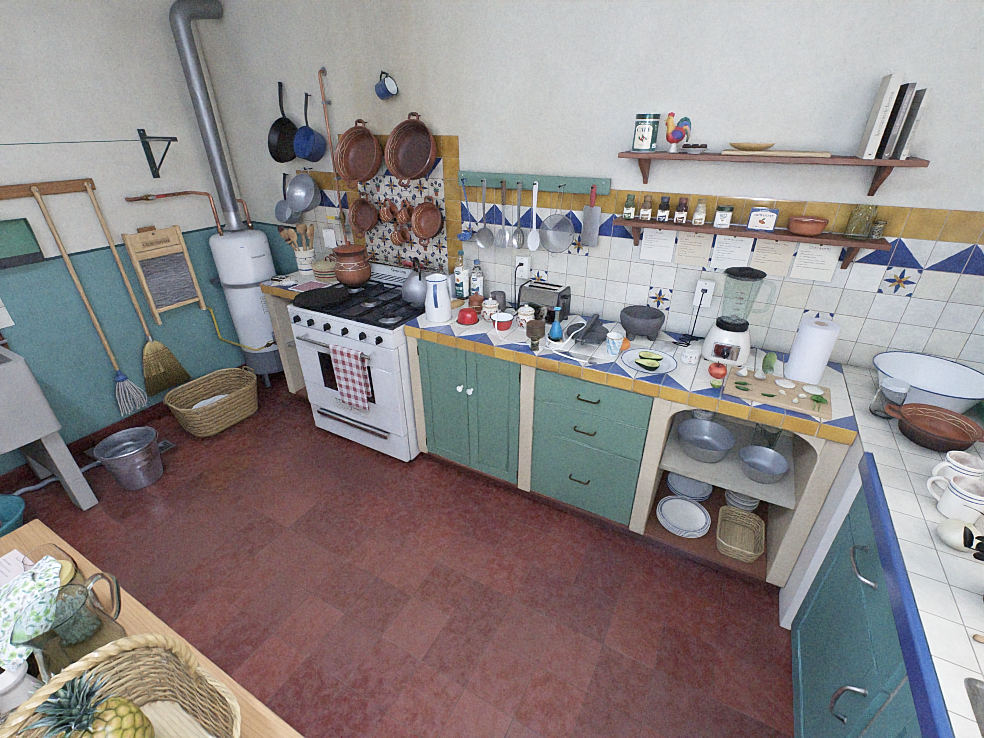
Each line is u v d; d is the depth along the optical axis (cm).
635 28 176.0
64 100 237.6
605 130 196.1
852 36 149.0
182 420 288.6
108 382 283.7
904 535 111.4
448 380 233.0
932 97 146.2
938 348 172.4
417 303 257.7
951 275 161.9
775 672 167.6
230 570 206.7
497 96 212.0
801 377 175.0
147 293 284.1
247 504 242.3
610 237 214.2
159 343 297.1
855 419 155.4
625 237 210.8
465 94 218.9
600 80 189.1
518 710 157.1
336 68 246.9
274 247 335.5
